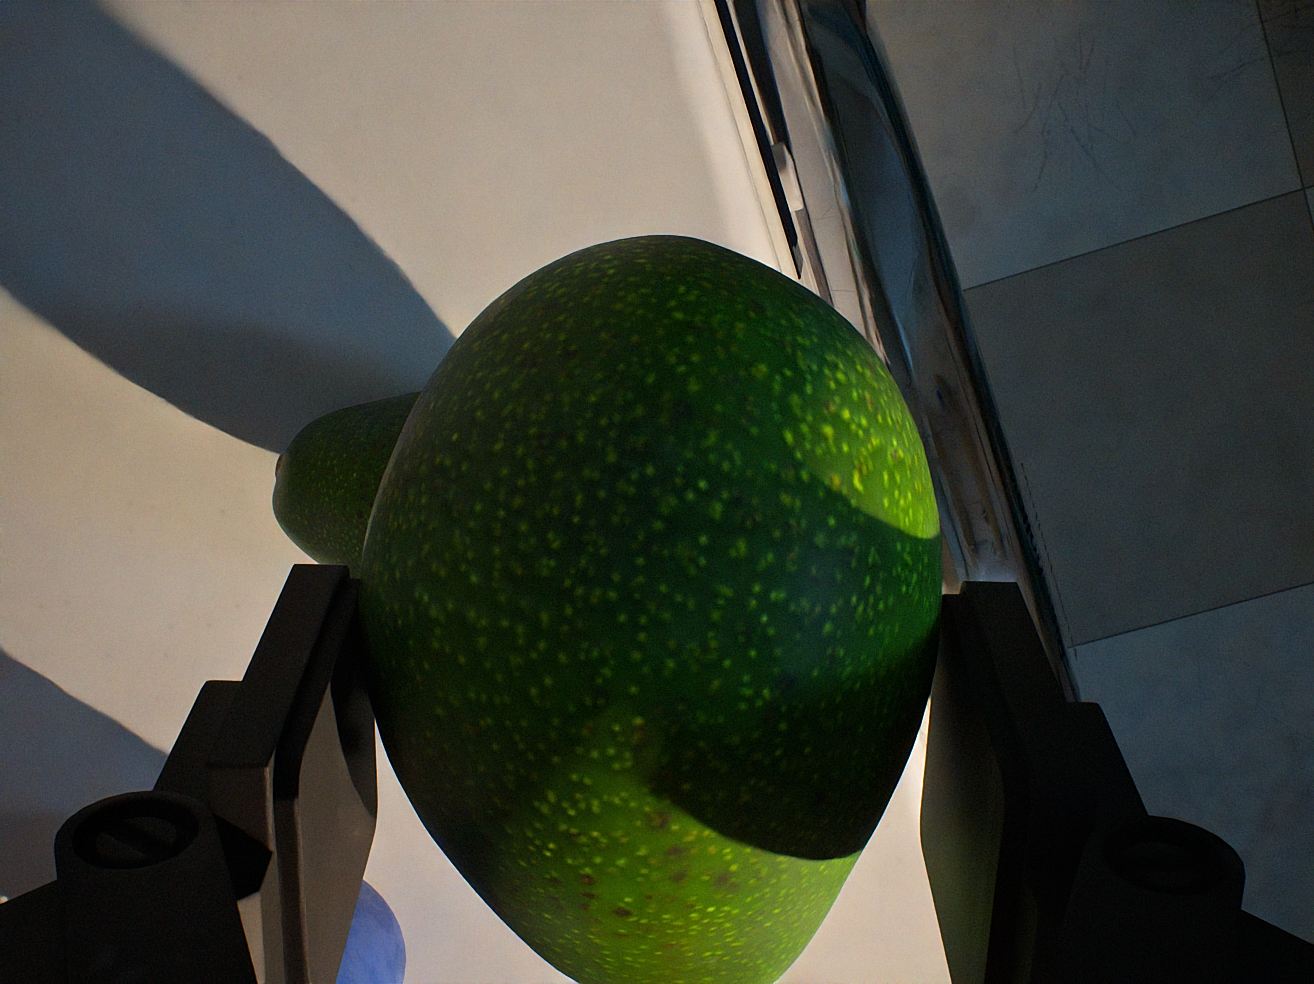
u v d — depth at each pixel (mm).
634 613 147
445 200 423
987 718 155
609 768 152
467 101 418
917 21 1348
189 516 446
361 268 429
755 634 149
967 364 630
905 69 1356
